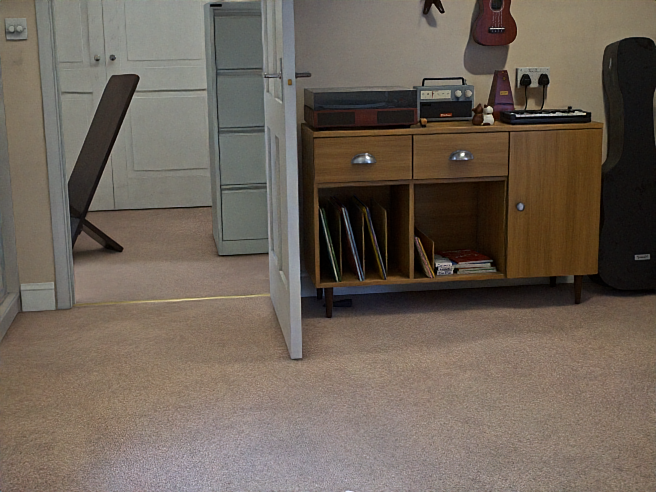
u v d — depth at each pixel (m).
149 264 5.297
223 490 2.674
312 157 4.089
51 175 4.344
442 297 4.542
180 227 6.284
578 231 4.266
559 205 4.231
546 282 4.744
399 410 3.210
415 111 4.085
